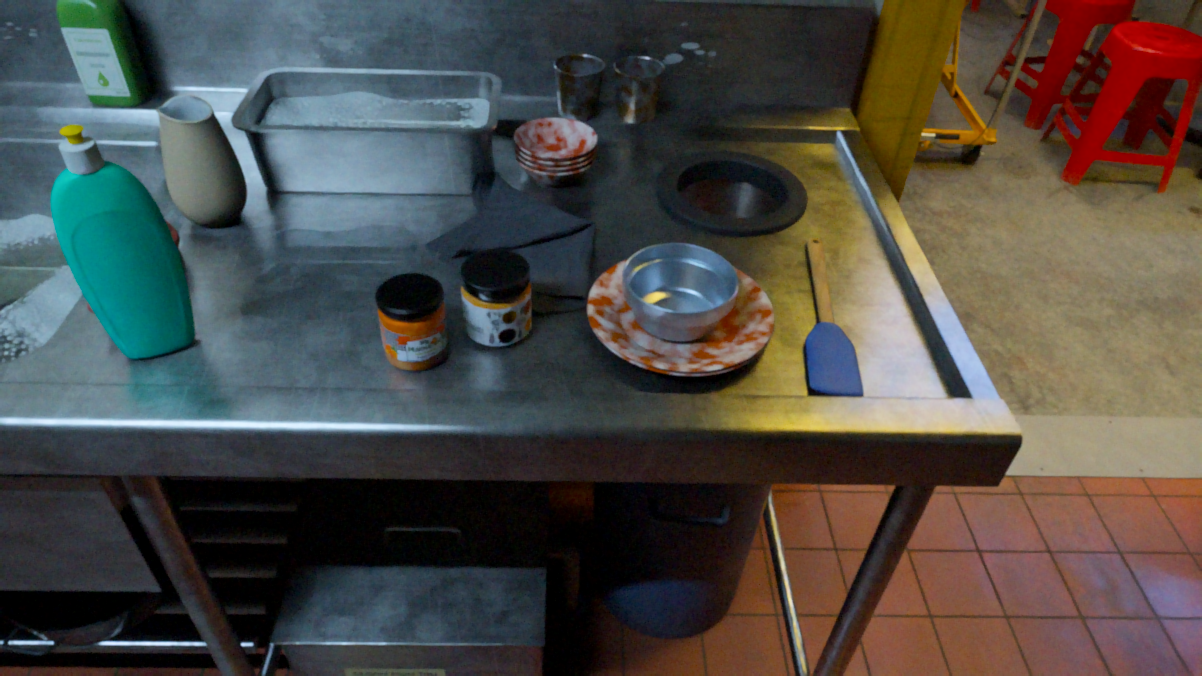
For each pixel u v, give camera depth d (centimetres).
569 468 79.2
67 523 88.6
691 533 131.5
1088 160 281.2
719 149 120.4
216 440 76.0
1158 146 310.4
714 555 137.2
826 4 117.5
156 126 119.6
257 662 149.5
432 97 114.6
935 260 250.4
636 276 89.4
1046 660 155.2
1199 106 337.7
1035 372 214.6
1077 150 282.9
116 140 116.2
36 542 90.8
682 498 125.4
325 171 105.2
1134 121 303.1
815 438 77.0
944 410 79.6
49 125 118.7
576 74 122.3
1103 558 172.6
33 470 78.5
